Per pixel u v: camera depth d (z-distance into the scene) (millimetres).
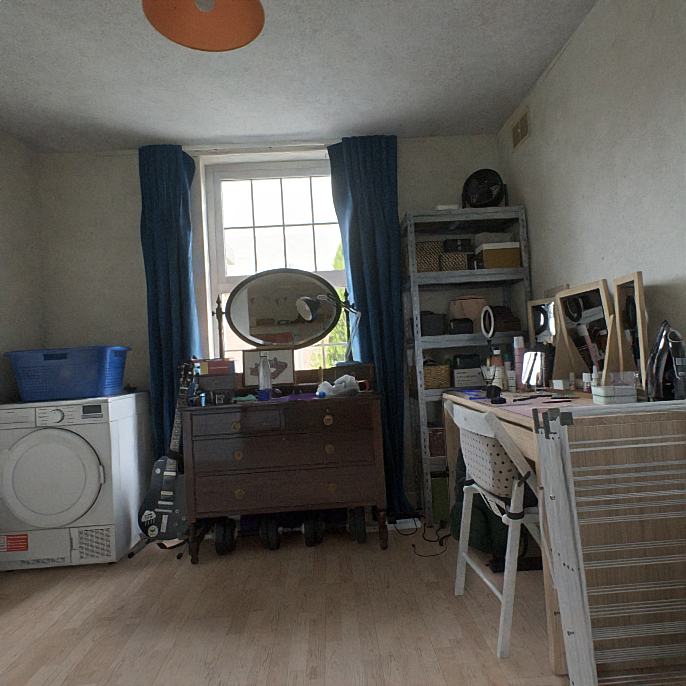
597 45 2049
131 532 2665
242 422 2450
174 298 2981
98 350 2572
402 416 2976
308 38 2155
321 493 2452
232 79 2431
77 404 2483
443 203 3204
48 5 1870
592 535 1469
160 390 3012
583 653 1230
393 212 3044
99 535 2464
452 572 2171
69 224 3109
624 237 1944
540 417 1535
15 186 2870
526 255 2815
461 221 3064
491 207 2818
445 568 2215
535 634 1668
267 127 2953
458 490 2474
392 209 3051
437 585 2059
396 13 2031
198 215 3142
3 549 2443
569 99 2299
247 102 2655
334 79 2486
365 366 2763
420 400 2763
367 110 2821
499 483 1632
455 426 2676
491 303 3193
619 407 1399
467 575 2133
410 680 1473
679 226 1643
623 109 1903
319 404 2468
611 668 1457
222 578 2252
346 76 2466
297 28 2086
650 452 1485
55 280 3094
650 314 1816
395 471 3062
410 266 2787
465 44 2265
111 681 1554
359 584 2111
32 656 1719
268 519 2522
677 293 1671
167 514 2646
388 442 2963
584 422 1480
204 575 2295
